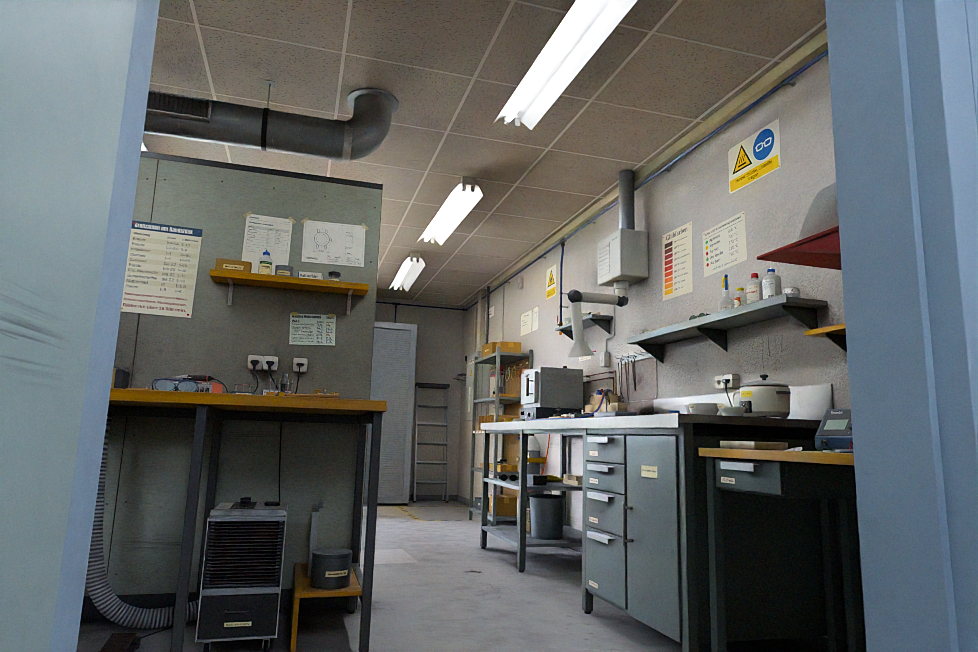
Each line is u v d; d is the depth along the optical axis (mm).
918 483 852
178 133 3038
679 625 2243
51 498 470
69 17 445
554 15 2641
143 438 2775
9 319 392
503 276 6758
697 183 3533
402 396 7435
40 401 441
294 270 3064
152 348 2838
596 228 4738
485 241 5700
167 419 2812
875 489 913
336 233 3147
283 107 3457
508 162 4060
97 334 631
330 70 3091
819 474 1963
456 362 8337
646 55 2899
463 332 8422
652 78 3079
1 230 376
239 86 3261
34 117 406
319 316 3061
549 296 5541
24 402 418
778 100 2961
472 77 3109
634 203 4088
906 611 855
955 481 819
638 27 2700
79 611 645
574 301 3917
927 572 831
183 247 2936
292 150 3180
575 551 4625
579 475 4314
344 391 3044
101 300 635
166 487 2771
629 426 2647
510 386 6329
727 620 2294
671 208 3769
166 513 2756
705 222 3434
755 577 2352
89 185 499
